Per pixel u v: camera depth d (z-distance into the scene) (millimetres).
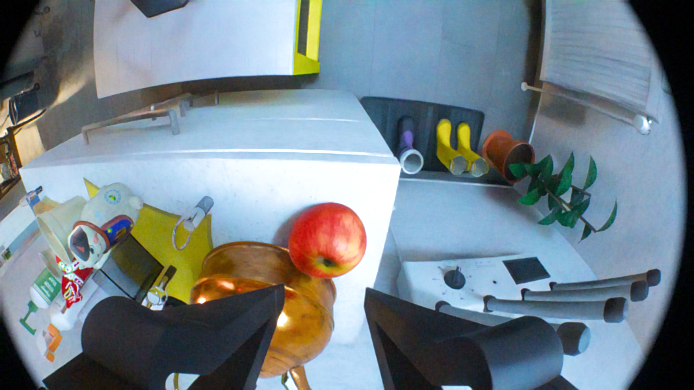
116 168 196
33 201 209
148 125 351
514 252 625
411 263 494
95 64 270
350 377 341
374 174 198
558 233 702
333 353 385
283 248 240
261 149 216
